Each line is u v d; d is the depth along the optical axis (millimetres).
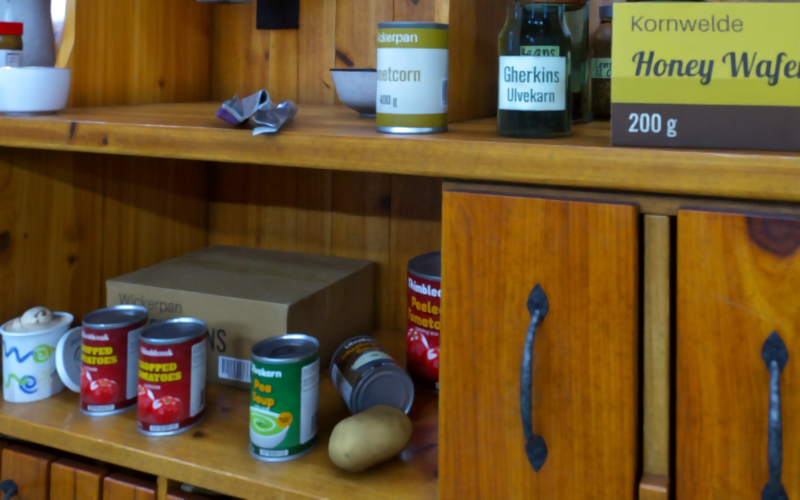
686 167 583
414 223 1174
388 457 767
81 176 1076
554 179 621
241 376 957
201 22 1303
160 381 834
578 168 614
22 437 865
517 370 631
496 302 640
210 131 751
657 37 626
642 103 616
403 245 1180
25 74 894
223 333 968
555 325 620
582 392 610
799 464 550
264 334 950
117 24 1136
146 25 1188
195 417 856
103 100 1112
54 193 1035
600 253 609
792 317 555
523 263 632
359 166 688
